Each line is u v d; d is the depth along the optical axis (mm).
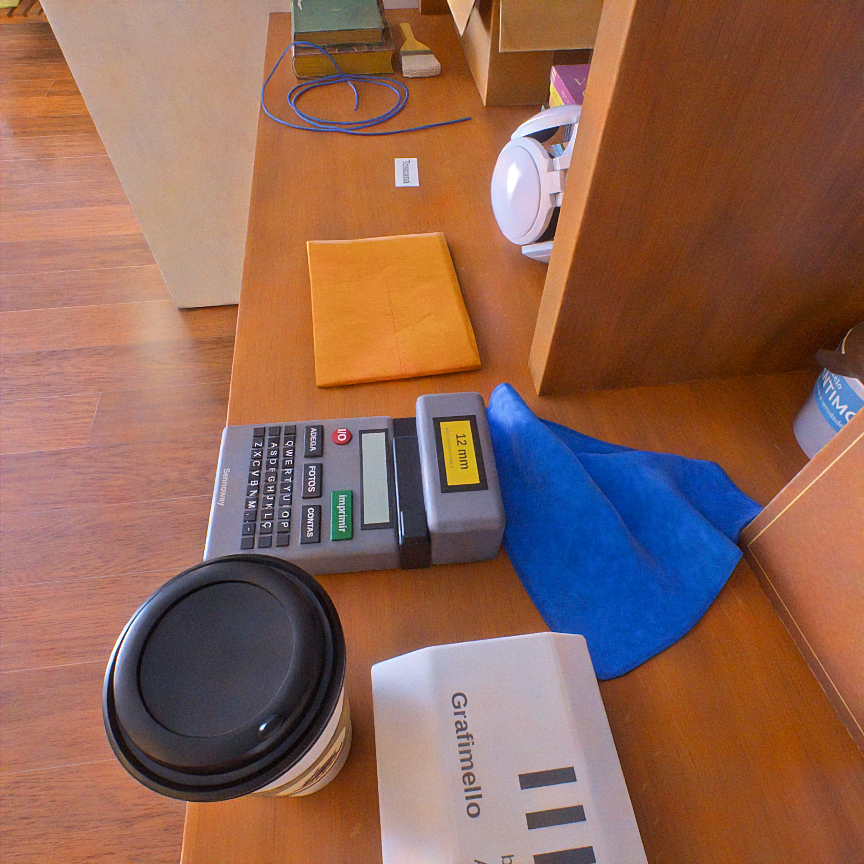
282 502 379
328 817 308
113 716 193
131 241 1793
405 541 354
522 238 532
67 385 1442
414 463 395
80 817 912
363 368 490
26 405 1403
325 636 210
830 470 314
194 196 1351
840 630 328
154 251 1452
